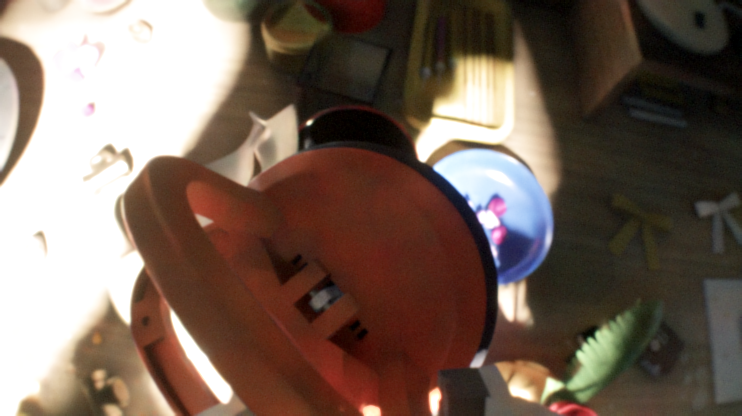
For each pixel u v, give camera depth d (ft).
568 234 1.546
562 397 0.790
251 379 0.250
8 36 1.616
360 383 0.451
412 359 0.460
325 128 1.366
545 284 1.468
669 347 1.335
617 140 1.732
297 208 0.496
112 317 1.269
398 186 0.479
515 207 1.515
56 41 1.626
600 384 0.958
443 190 0.526
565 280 1.481
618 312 1.458
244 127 1.560
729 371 1.390
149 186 0.295
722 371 1.388
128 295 1.138
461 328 0.458
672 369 1.398
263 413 0.250
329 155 0.511
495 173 1.533
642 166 1.700
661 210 1.634
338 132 1.402
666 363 1.313
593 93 1.655
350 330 0.482
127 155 1.472
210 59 1.656
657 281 1.518
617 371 0.943
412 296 0.464
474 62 1.757
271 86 1.636
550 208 1.426
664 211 1.634
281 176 0.508
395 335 0.466
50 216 1.357
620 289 1.490
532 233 1.471
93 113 1.499
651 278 1.520
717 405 1.361
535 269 1.484
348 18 1.631
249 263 0.472
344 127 1.392
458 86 1.718
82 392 1.172
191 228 0.301
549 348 1.388
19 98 1.508
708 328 1.470
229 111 1.578
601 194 1.625
